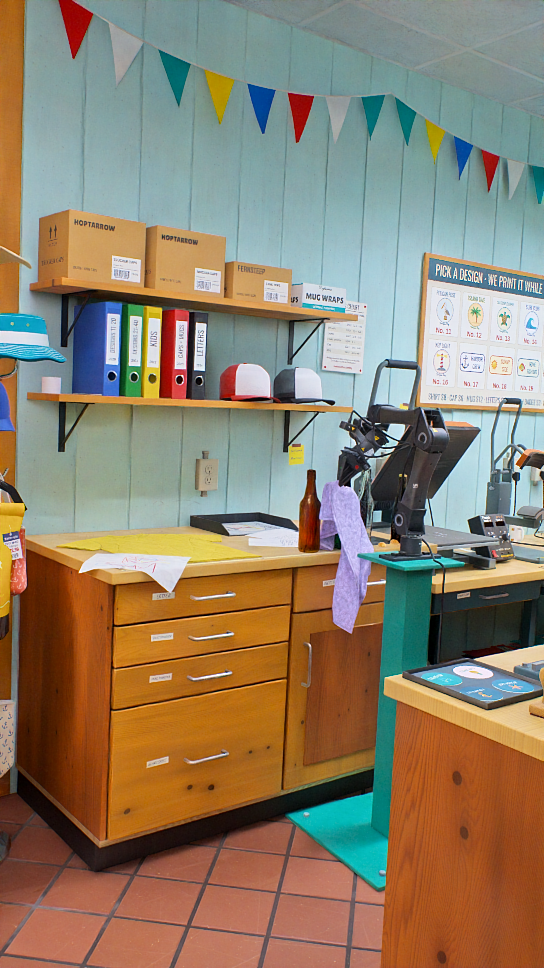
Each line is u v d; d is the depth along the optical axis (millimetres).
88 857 2515
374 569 2938
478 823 1405
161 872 2502
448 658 4202
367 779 3107
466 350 4028
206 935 2220
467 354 4035
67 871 2484
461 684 1528
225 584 2582
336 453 3649
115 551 2643
